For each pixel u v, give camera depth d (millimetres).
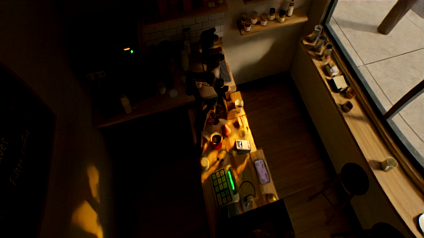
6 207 1174
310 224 2835
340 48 2597
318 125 3211
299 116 3540
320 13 2759
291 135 3390
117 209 2663
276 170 3144
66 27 2141
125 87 2542
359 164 2553
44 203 1373
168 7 2320
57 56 1874
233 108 2467
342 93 2427
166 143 3032
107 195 2433
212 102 2207
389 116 2135
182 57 2581
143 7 2167
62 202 1586
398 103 2033
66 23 2157
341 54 2598
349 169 2379
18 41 1476
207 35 2527
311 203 2950
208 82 2032
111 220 2416
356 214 2744
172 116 2653
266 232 1394
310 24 2991
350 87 2465
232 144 2287
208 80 2013
